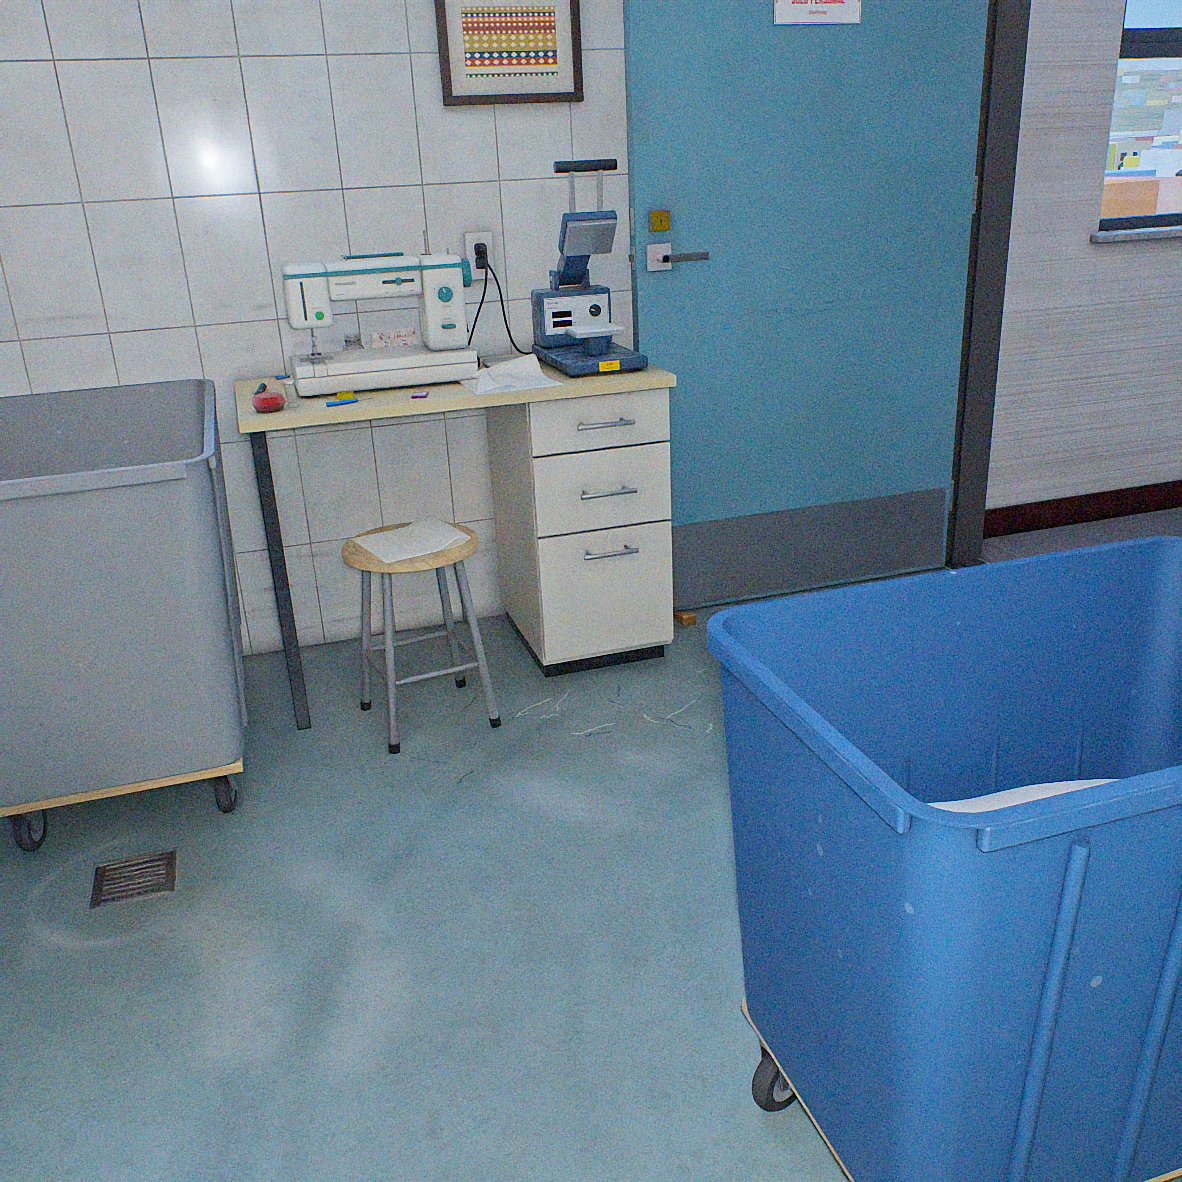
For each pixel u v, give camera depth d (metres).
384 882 2.079
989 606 1.478
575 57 2.787
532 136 2.844
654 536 2.769
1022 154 3.285
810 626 1.401
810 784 1.147
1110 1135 1.182
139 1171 1.499
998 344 3.295
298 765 2.502
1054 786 1.374
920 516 3.370
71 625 2.005
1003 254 3.197
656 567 2.801
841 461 3.220
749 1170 1.458
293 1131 1.550
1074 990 1.061
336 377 2.542
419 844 2.190
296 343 2.840
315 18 2.604
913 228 3.038
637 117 2.711
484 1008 1.758
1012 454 3.645
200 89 2.582
